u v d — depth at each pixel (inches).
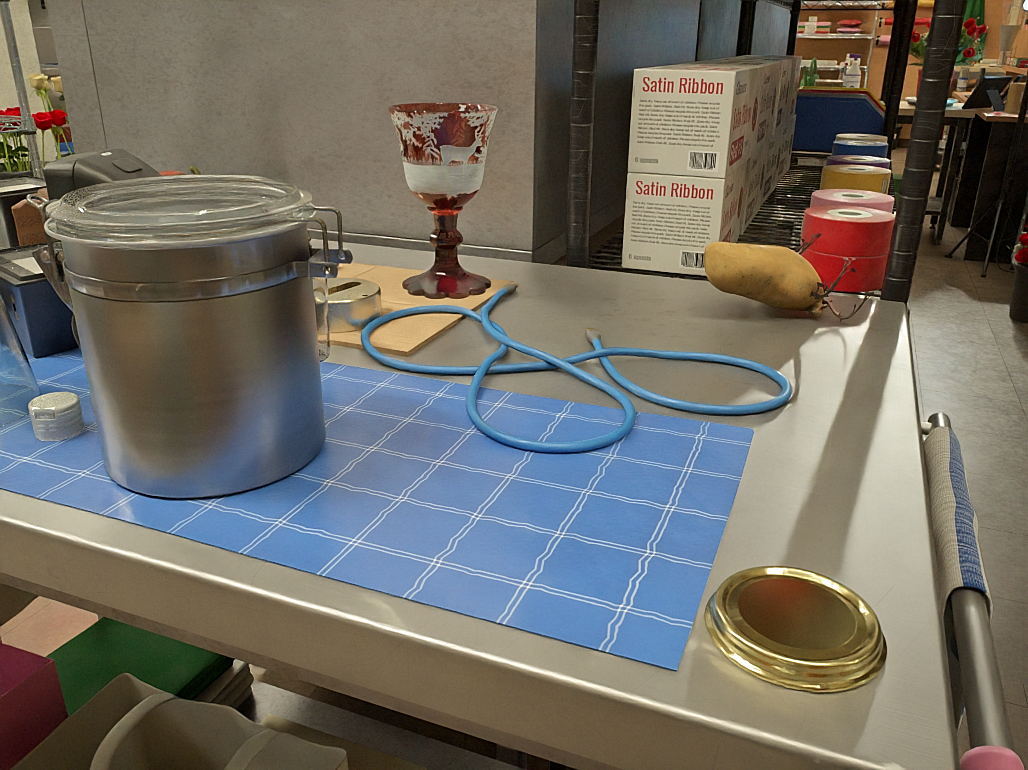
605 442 19.03
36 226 32.25
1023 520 83.29
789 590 13.69
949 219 218.07
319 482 17.54
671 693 12.03
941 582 21.56
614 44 43.28
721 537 15.73
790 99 56.52
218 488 16.81
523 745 15.25
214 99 39.89
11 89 121.70
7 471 17.88
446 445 19.17
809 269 27.52
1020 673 63.18
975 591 20.19
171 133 41.54
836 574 14.72
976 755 15.60
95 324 15.73
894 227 30.95
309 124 38.43
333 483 17.51
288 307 16.66
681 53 58.65
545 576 14.55
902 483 17.75
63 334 24.38
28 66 123.61
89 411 20.74
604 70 42.34
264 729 33.31
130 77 41.27
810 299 27.65
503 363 24.08
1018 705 60.14
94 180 21.01
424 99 35.90
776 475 18.04
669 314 28.44
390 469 18.09
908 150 29.90
